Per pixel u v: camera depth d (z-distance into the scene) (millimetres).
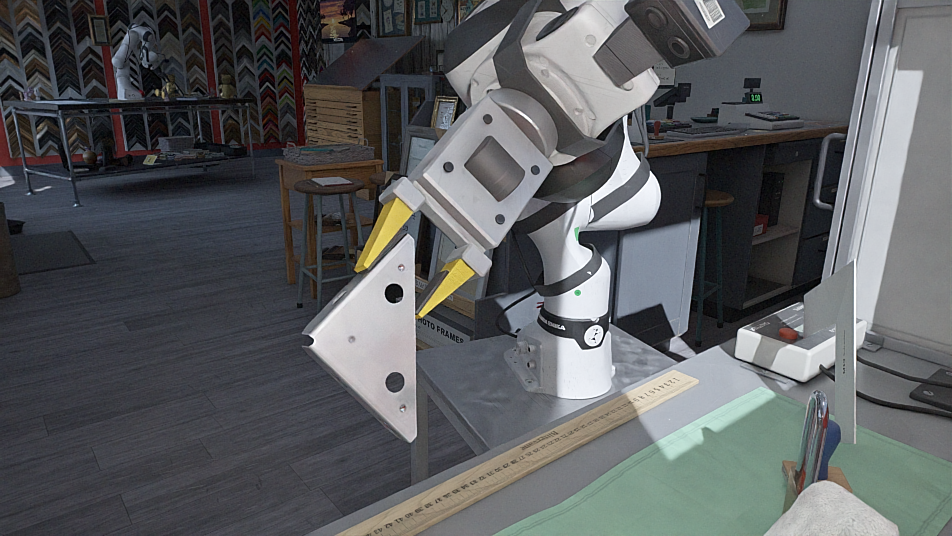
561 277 1035
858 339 845
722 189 2957
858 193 868
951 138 782
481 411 1029
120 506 1742
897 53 811
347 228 3365
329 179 3032
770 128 2836
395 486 1839
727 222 2967
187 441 2049
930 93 791
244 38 8108
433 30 6118
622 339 1313
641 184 994
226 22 7954
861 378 787
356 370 325
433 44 6156
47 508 1731
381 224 343
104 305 3210
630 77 337
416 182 357
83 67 7102
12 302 3237
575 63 359
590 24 338
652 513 539
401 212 346
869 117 841
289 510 1734
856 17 3325
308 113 6467
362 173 3338
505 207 371
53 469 1899
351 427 2140
